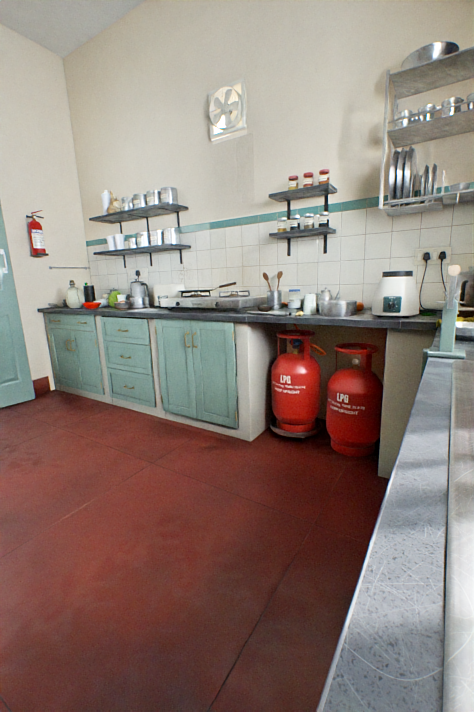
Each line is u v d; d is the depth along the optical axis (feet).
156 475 5.837
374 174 6.338
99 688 2.778
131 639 3.154
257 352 6.842
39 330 10.369
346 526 4.499
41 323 10.401
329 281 7.191
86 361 9.556
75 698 2.716
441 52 4.900
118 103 9.398
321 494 5.182
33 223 9.617
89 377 9.638
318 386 6.739
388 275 5.130
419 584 0.697
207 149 8.163
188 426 7.785
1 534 4.554
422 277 6.241
